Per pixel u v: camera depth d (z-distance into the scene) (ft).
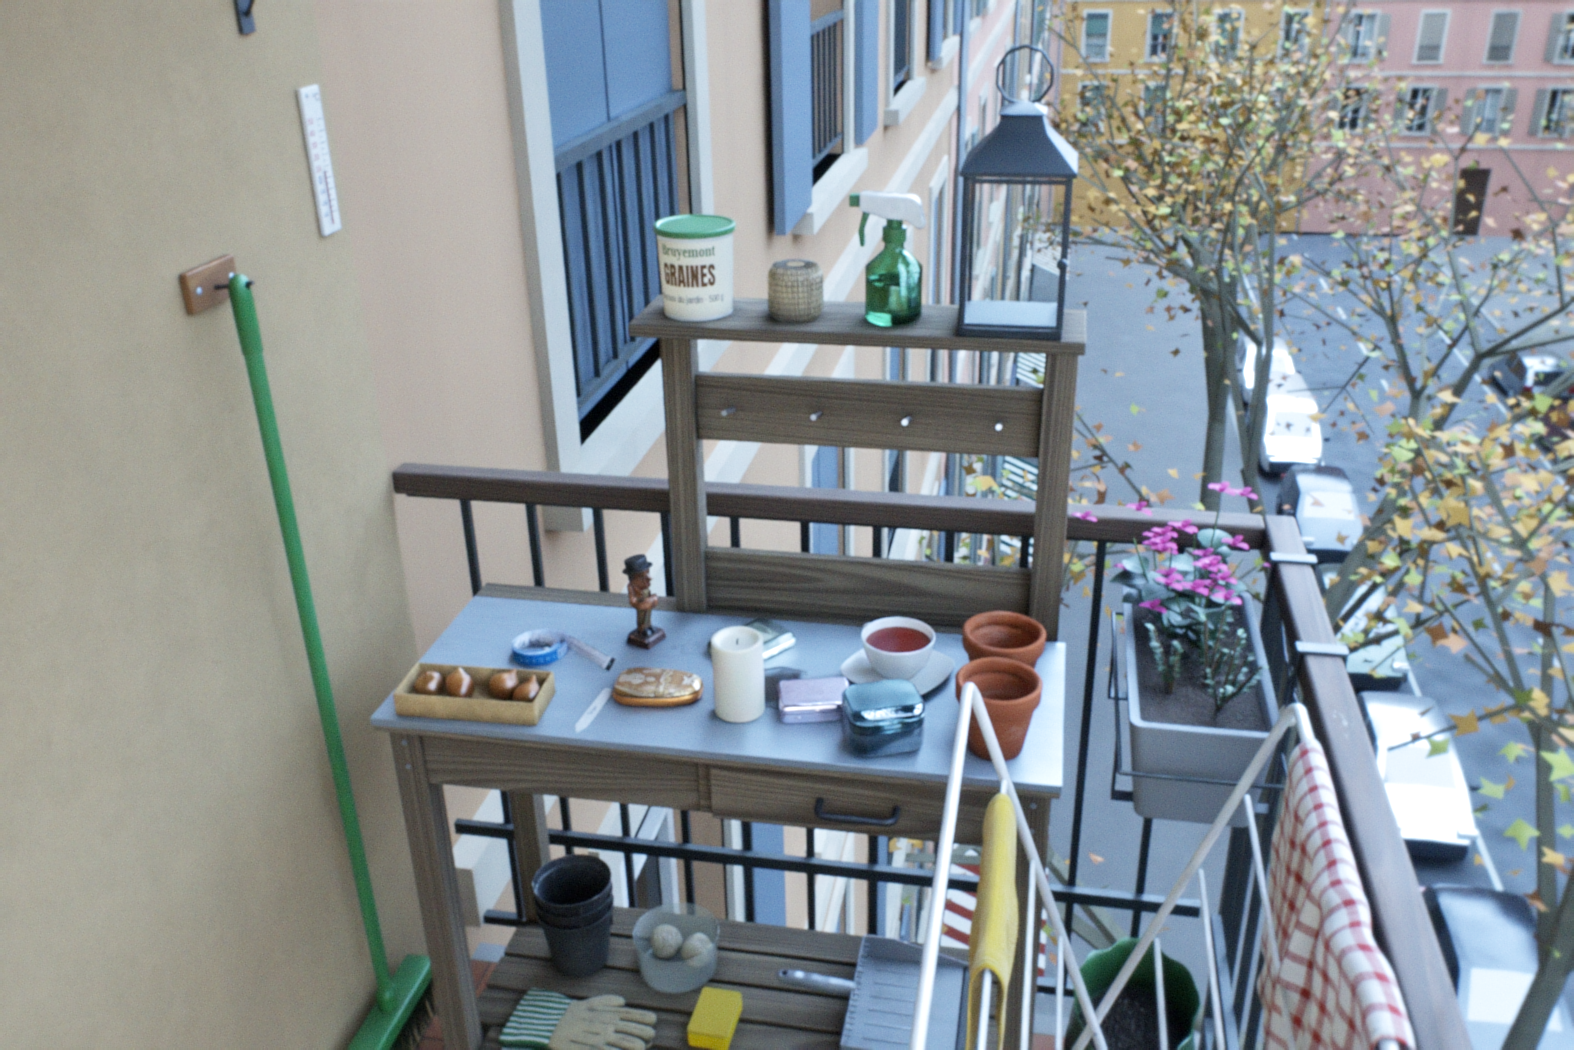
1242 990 6.501
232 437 5.670
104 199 4.818
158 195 5.104
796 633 6.544
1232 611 6.233
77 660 4.836
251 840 6.008
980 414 6.076
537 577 7.207
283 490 5.752
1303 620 5.454
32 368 4.530
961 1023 6.990
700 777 5.832
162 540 5.261
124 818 5.146
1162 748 5.327
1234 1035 6.422
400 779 6.144
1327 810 4.229
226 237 5.539
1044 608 6.369
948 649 6.381
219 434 5.579
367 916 6.744
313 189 6.159
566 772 5.962
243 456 5.757
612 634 6.566
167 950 5.462
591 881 7.481
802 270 5.673
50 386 4.617
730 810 5.823
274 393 5.956
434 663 6.123
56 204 4.589
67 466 4.723
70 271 4.675
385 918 7.339
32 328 4.518
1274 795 5.509
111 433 4.934
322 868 6.638
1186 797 5.430
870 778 5.562
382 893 7.285
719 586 6.724
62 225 4.623
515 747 5.956
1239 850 6.979
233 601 5.754
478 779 6.076
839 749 5.651
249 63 5.616
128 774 5.152
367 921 6.759
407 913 7.601
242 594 5.816
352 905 6.963
